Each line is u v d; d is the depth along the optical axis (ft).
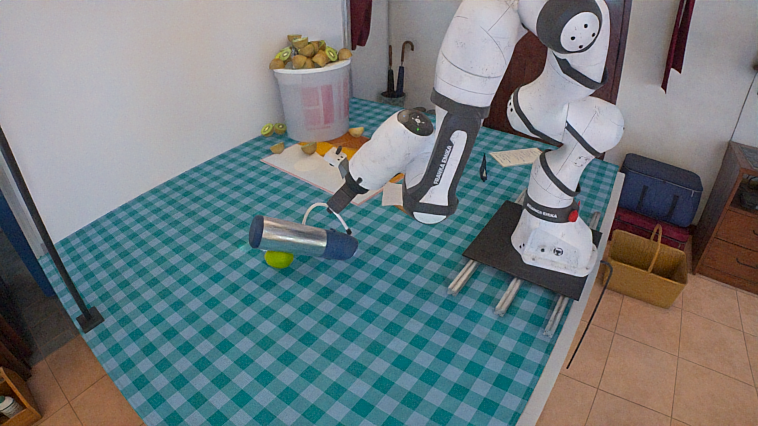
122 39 3.477
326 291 3.010
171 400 2.185
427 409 2.179
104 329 2.621
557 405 4.694
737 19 5.383
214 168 4.713
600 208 3.829
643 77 6.878
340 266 3.241
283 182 4.379
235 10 4.466
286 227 2.986
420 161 2.566
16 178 1.958
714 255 6.050
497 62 1.903
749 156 5.475
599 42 1.926
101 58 3.364
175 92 4.224
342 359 2.497
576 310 2.752
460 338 2.608
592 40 1.688
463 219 3.737
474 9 1.768
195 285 3.058
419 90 10.252
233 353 2.523
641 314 5.836
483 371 2.378
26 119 2.928
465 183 4.279
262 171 4.605
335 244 3.151
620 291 6.264
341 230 3.640
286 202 4.044
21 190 2.003
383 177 2.669
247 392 2.277
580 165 2.662
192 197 4.173
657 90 6.806
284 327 2.720
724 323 5.408
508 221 3.542
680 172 6.639
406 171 2.651
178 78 4.193
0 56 2.607
